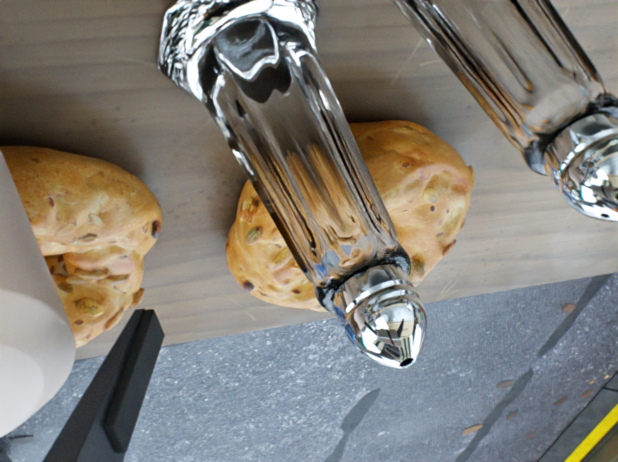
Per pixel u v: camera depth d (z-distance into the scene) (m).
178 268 0.368
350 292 0.225
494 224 0.428
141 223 0.304
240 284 0.364
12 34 0.259
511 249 0.452
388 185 0.323
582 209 0.210
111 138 0.302
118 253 0.306
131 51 0.278
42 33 0.262
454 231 0.361
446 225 0.358
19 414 0.195
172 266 0.365
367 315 0.221
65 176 0.279
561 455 3.705
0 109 0.277
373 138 0.326
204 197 0.341
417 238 0.359
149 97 0.295
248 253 0.343
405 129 0.332
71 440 0.165
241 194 0.338
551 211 0.438
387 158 0.322
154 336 0.195
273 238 0.330
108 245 0.304
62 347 0.188
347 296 0.225
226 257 0.373
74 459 0.161
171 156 0.318
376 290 0.223
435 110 0.350
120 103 0.292
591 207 0.208
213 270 0.377
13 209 0.196
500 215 0.424
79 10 0.261
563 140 0.210
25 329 0.177
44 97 0.280
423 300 0.459
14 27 0.258
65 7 0.259
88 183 0.285
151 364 0.192
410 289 0.225
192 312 0.394
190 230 0.352
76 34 0.267
